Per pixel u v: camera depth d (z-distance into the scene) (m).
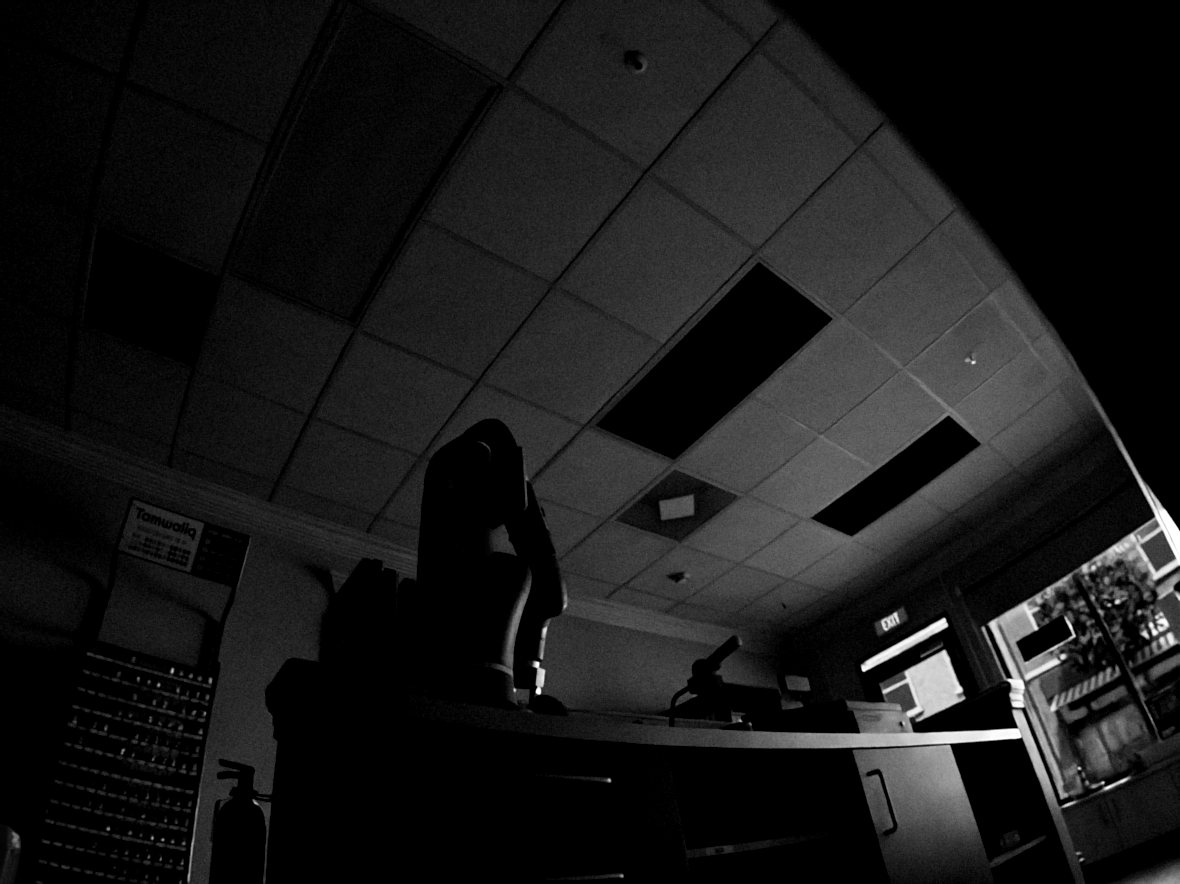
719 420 3.259
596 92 1.973
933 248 2.563
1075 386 3.406
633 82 1.958
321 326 2.548
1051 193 0.303
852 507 4.067
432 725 0.816
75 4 1.428
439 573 1.304
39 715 2.031
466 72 1.876
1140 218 0.317
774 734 1.219
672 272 2.556
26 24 1.419
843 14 0.232
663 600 4.698
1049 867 1.700
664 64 1.918
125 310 2.414
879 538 4.441
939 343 3.008
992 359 3.138
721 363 2.970
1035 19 0.229
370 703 1.335
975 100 0.262
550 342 2.765
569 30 1.807
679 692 1.661
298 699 1.235
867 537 4.402
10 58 1.480
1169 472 0.528
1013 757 2.011
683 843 0.919
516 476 1.254
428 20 1.728
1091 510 3.853
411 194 2.178
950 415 3.458
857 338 2.930
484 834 0.751
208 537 2.716
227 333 2.499
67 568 2.487
